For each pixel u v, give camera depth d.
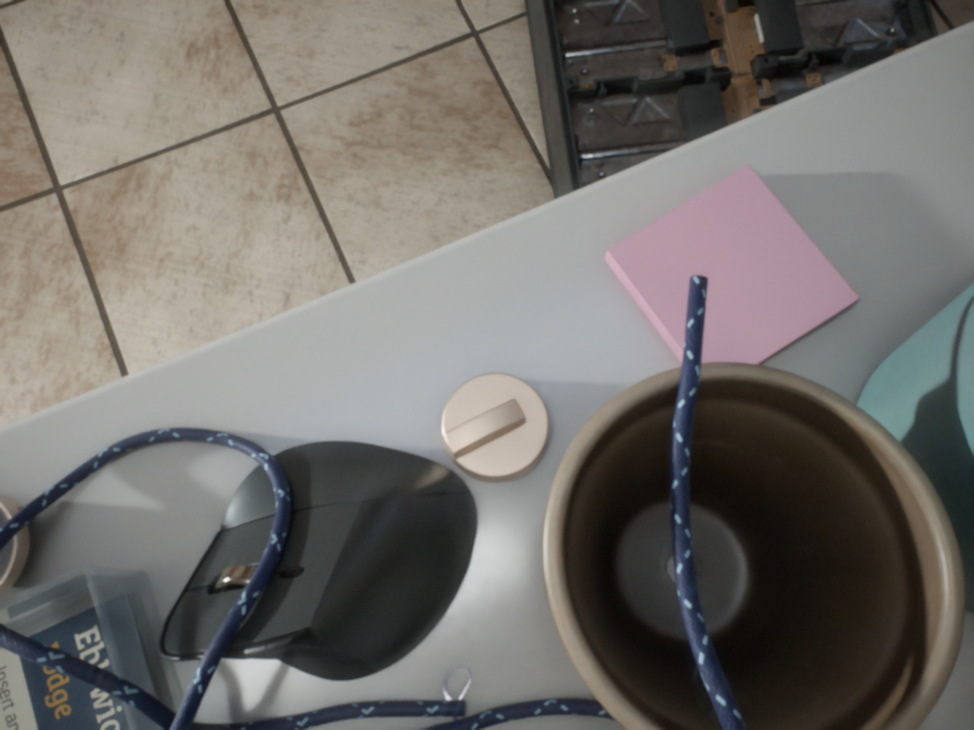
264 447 0.337
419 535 0.301
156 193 1.213
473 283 0.358
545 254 0.362
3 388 1.129
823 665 0.254
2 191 1.213
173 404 0.342
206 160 1.229
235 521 0.319
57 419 0.340
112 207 1.206
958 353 0.246
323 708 0.305
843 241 0.364
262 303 1.165
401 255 1.186
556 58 1.103
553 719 0.308
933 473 0.263
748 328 0.341
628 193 0.370
